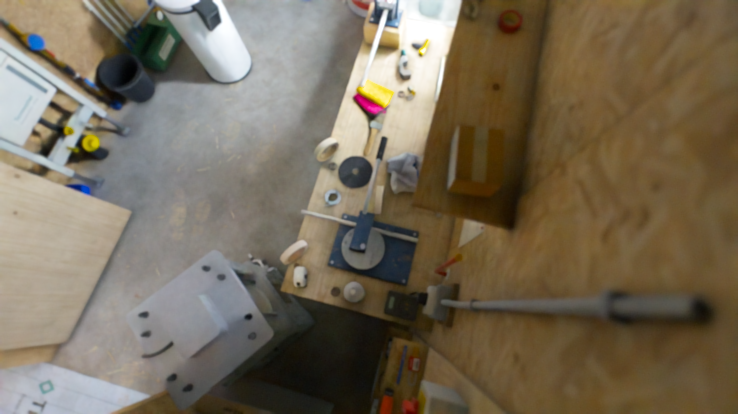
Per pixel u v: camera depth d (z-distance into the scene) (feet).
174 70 8.612
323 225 4.376
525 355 1.489
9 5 5.939
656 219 0.922
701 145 0.835
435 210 2.117
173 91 8.437
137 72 7.651
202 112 8.257
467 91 2.324
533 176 1.934
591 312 1.032
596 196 1.241
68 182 7.784
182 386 4.025
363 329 6.799
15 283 5.534
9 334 5.650
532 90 2.319
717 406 0.649
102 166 7.888
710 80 0.857
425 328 4.005
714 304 0.704
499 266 2.138
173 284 4.364
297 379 6.559
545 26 2.437
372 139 4.661
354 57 8.647
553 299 1.367
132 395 6.517
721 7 0.880
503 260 2.091
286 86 8.432
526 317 1.573
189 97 8.381
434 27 5.238
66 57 7.047
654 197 0.950
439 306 3.124
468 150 1.949
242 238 7.359
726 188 0.741
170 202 7.615
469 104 2.295
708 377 0.680
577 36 1.797
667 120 0.974
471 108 2.286
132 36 8.475
